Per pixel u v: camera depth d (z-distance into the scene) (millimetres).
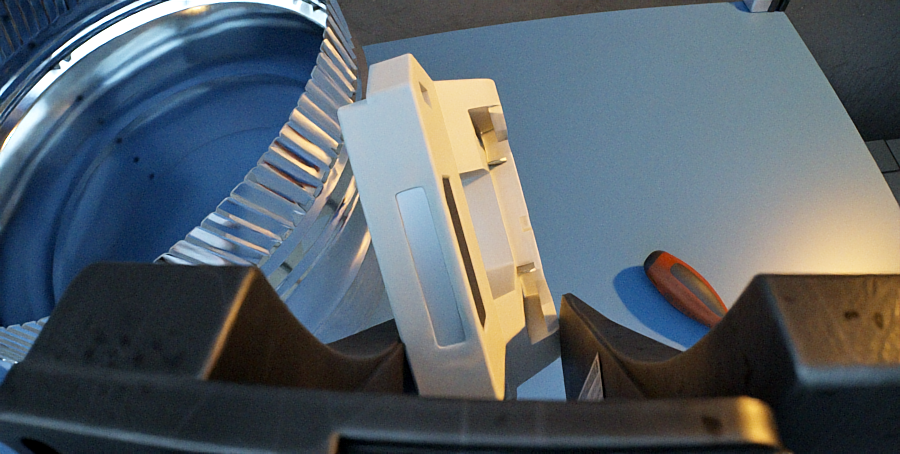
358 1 762
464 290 96
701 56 446
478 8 806
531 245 195
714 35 457
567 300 141
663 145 407
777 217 374
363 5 770
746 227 372
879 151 1277
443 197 95
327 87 212
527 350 143
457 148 136
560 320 155
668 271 335
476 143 143
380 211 96
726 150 402
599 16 473
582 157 406
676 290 332
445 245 95
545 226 383
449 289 96
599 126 418
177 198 415
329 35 214
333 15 223
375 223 96
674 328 345
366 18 793
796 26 895
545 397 332
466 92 141
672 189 390
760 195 383
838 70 1018
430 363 98
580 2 816
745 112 417
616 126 417
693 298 327
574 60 450
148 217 409
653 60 446
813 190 382
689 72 439
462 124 138
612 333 103
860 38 933
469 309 96
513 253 195
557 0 808
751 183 388
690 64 443
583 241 376
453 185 115
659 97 428
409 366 98
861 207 373
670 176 395
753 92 426
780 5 464
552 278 366
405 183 95
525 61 452
